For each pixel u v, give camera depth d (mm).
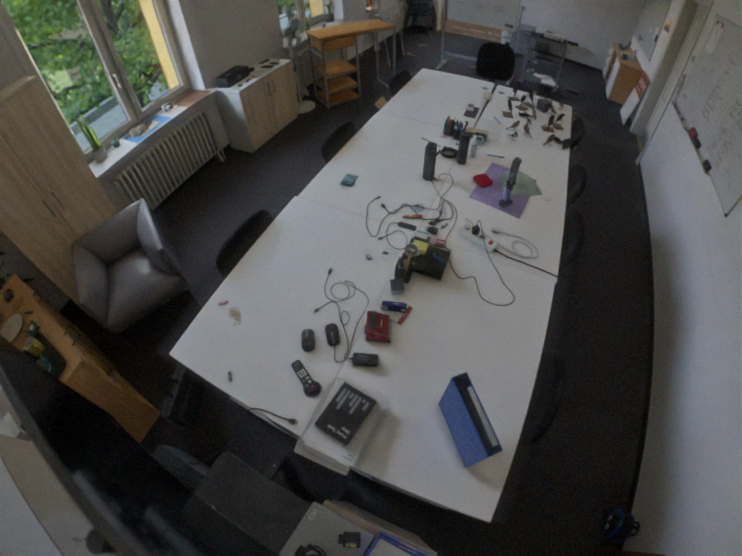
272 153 3739
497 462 1196
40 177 1717
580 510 1594
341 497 1722
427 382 1414
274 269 1817
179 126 3016
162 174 3062
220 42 3043
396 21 5850
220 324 1629
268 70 3411
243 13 3091
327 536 1001
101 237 2137
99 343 2374
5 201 1533
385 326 1511
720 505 900
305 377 1441
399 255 1840
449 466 1204
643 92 3668
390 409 1353
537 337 1505
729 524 803
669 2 2896
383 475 1197
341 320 1617
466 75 4963
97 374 1452
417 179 2217
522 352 1467
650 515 1310
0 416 931
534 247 1825
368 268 1797
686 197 2180
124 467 626
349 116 4157
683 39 2743
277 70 3465
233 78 3176
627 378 2058
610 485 1652
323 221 2010
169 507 602
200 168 3597
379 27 3725
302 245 1907
